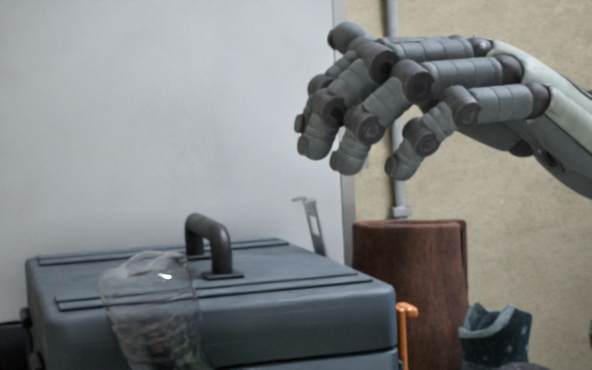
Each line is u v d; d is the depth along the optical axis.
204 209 1.298
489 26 2.050
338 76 0.541
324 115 0.520
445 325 1.145
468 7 2.038
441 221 1.219
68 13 1.247
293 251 1.155
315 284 0.937
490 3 2.048
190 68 1.284
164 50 1.276
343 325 0.914
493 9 2.050
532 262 2.099
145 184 1.279
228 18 1.292
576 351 2.133
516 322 1.053
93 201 1.266
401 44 0.529
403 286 1.141
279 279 0.969
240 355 0.894
